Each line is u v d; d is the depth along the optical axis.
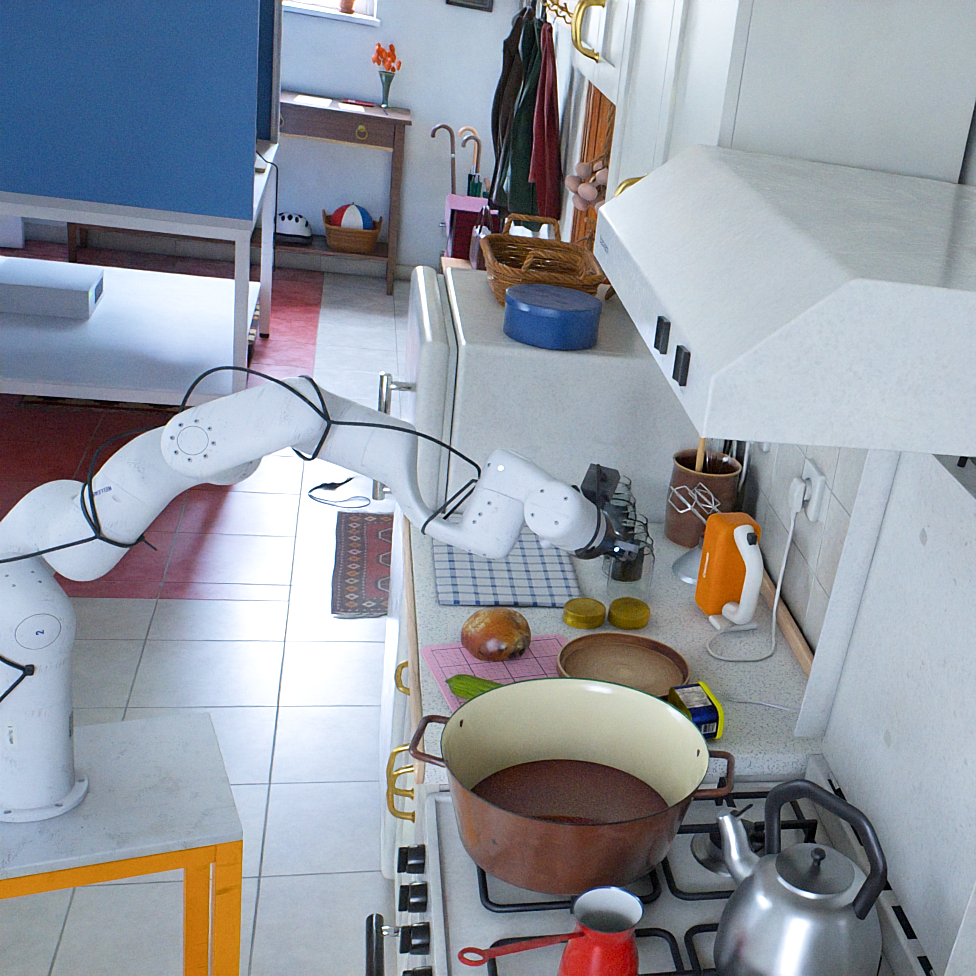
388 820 2.675
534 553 2.347
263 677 3.431
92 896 2.625
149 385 4.451
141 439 1.674
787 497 2.348
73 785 1.752
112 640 3.450
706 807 1.855
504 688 1.724
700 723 1.888
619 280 1.401
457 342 2.376
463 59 6.717
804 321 1.039
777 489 2.403
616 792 1.746
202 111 4.136
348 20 6.453
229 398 1.614
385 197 6.861
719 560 2.216
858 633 1.849
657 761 1.768
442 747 1.578
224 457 1.603
